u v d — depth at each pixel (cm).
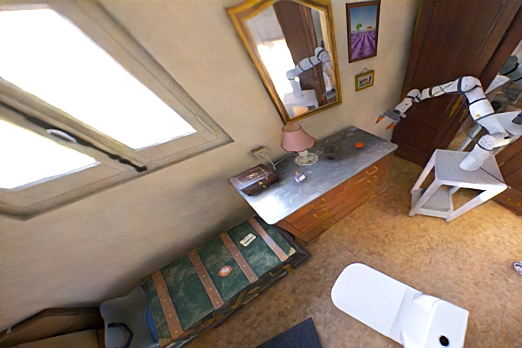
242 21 65.8
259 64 78.8
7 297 80.7
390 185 206.3
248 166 115.6
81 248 86.2
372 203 190.2
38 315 93.0
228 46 69.6
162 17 55.4
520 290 133.3
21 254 73.3
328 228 164.1
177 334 88.2
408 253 154.0
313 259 153.1
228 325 124.8
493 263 146.5
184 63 65.2
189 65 66.4
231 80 77.9
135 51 58.2
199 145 90.5
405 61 142.4
